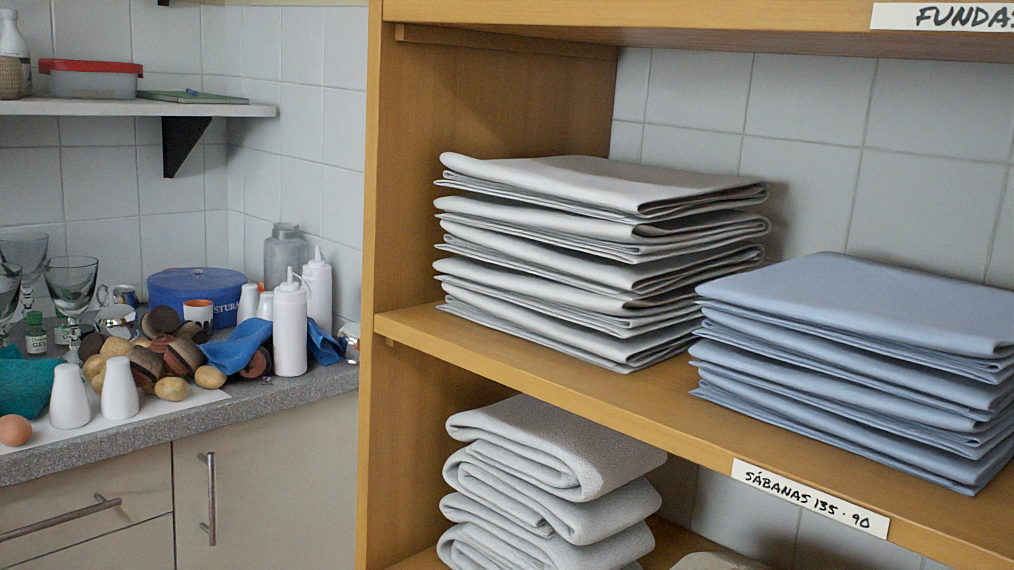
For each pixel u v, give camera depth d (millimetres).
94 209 1772
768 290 751
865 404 661
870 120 969
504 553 992
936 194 932
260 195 1888
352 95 1614
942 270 939
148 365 1339
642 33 763
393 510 1062
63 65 1515
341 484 1662
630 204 784
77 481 1275
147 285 1740
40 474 1193
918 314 723
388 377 1006
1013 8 497
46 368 1338
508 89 1045
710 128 1110
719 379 759
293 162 1781
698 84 1112
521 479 989
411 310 989
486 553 1038
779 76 1036
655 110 1162
